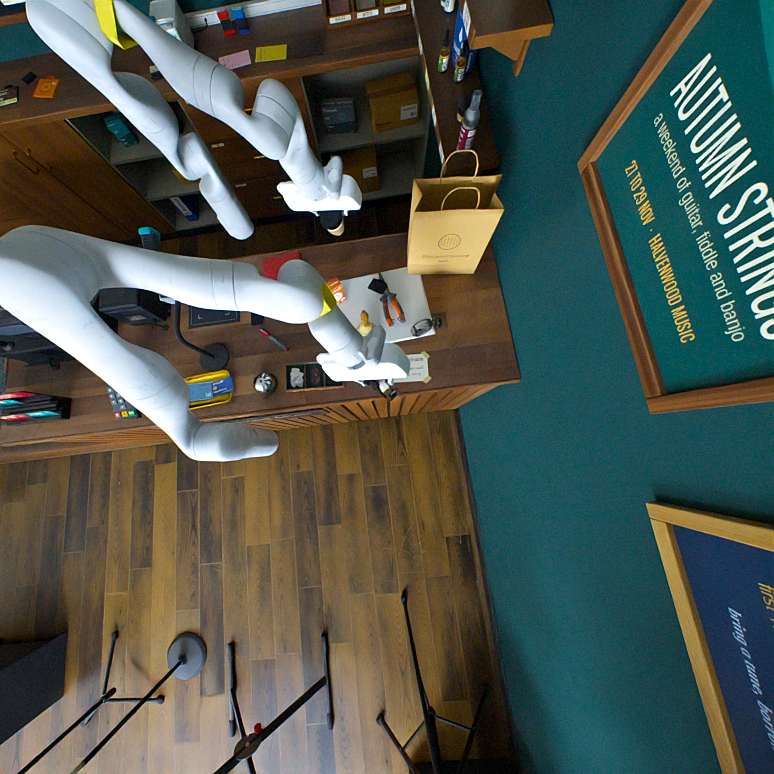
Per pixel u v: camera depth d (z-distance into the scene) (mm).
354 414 1566
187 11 1361
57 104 1371
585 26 530
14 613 1837
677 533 466
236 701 1559
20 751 1694
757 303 334
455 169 901
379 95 1599
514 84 774
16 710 1522
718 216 361
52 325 353
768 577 356
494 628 1568
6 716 1483
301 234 2190
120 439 1361
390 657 1649
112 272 388
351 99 1589
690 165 384
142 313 988
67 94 1378
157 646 1744
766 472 353
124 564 1844
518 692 1352
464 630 1648
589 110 545
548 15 604
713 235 368
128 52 1400
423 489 1800
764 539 346
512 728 1476
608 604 664
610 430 592
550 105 647
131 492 1925
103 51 451
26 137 1453
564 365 713
